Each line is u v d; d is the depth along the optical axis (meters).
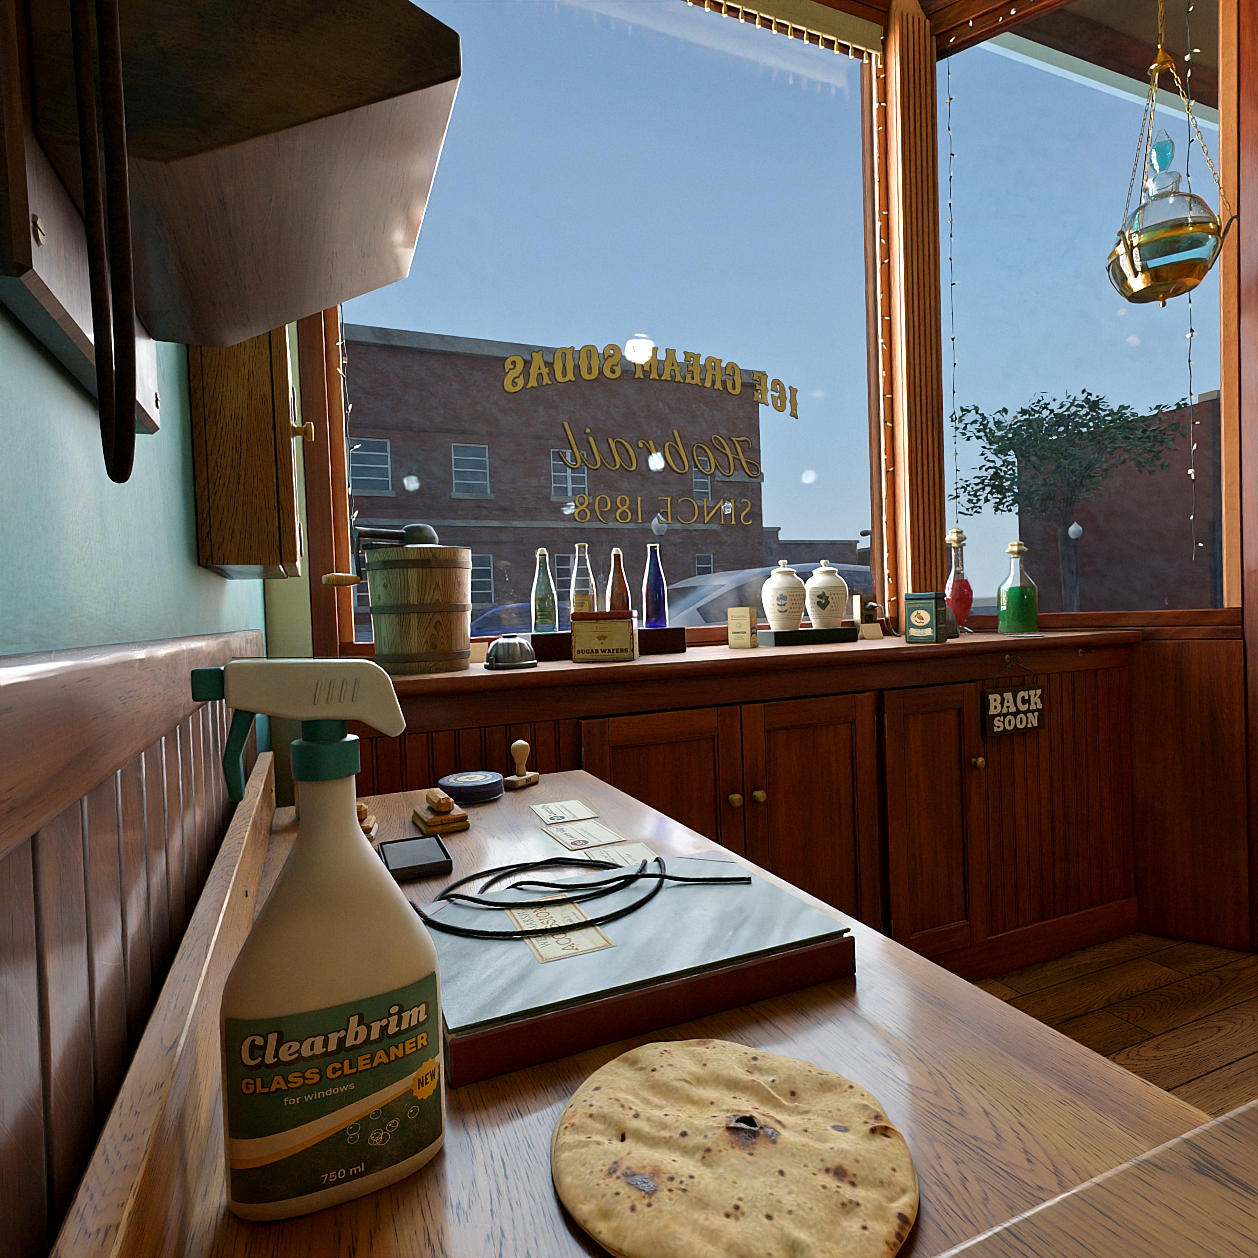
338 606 1.894
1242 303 2.157
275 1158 0.355
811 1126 0.394
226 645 0.764
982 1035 0.490
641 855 0.865
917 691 1.959
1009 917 2.128
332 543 1.843
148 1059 0.342
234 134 0.294
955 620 2.270
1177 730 2.273
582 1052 0.485
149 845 0.475
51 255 0.281
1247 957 2.169
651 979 0.511
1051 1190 0.362
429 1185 0.378
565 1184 0.364
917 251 2.576
